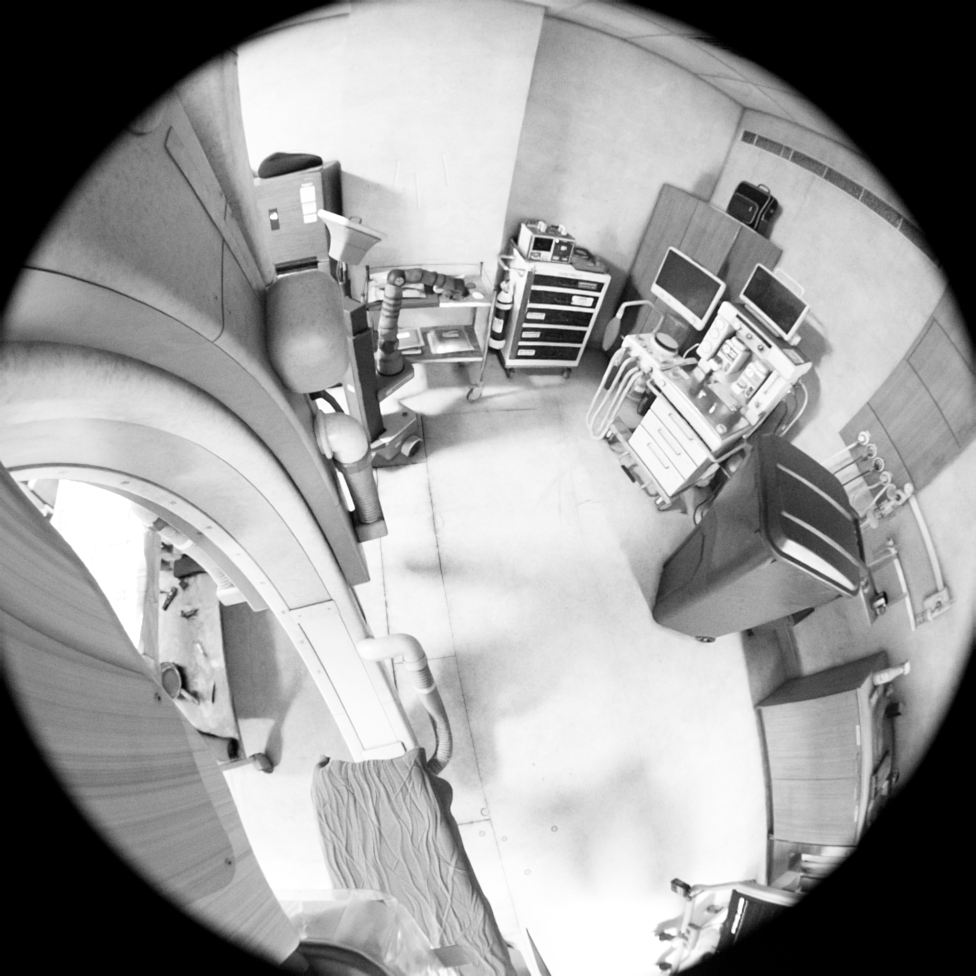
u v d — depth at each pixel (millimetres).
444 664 1659
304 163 1168
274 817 1054
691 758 1437
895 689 745
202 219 138
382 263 1950
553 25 593
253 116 906
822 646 1448
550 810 1287
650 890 935
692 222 1610
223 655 1264
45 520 77
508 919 867
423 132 1212
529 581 1944
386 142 1224
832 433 1407
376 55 675
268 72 630
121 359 141
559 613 1865
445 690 1591
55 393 82
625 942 673
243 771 1156
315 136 1237
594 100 1137
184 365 212
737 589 1185
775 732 1332
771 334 1299
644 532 2195
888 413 919
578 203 1890
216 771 149
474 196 1649
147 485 392
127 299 87
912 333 638
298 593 947
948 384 454
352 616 1065
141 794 68
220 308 195
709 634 1677
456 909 475
